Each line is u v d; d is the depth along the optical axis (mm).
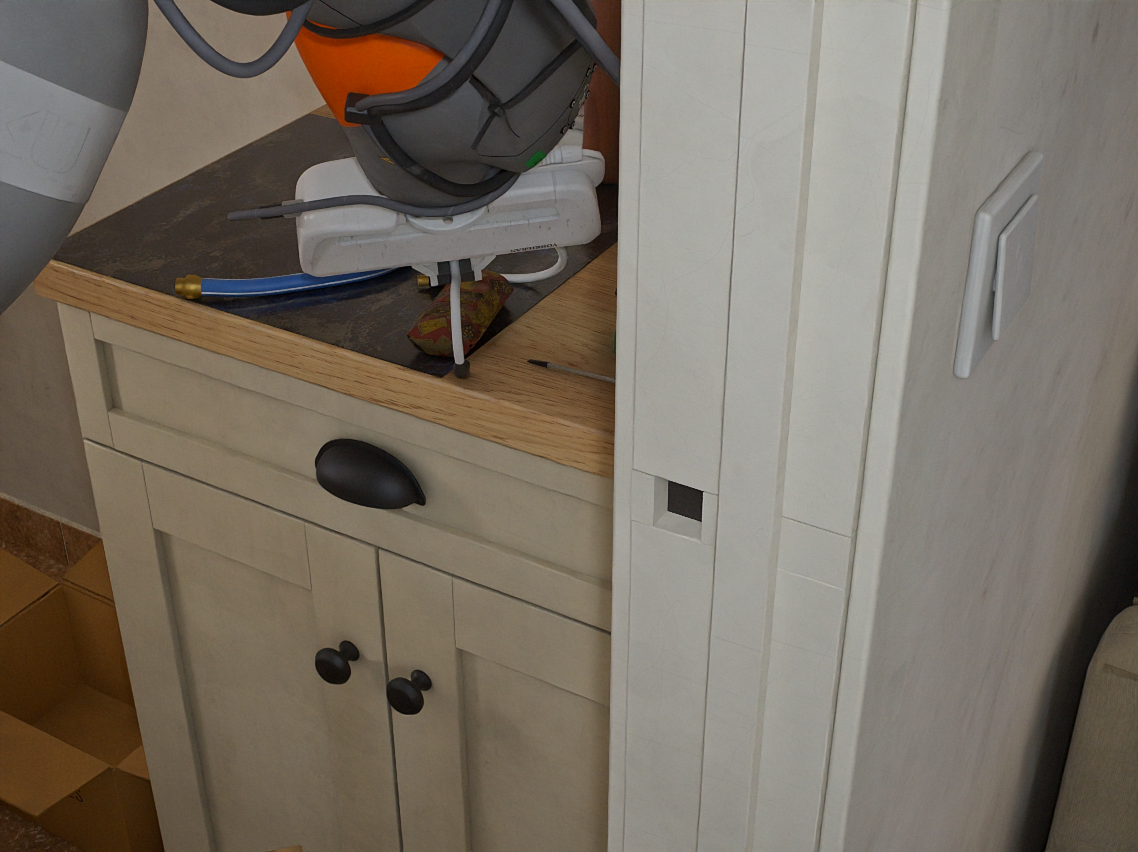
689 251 613
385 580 1264
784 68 546
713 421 646
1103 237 977
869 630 661
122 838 1804
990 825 1260
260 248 1283
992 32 576
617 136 1359
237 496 1316
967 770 1074
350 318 1181
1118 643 1271
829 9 538
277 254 1273
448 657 1269
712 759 724
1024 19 661
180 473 1345
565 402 1080
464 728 1313
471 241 1045
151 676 1512
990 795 1210
